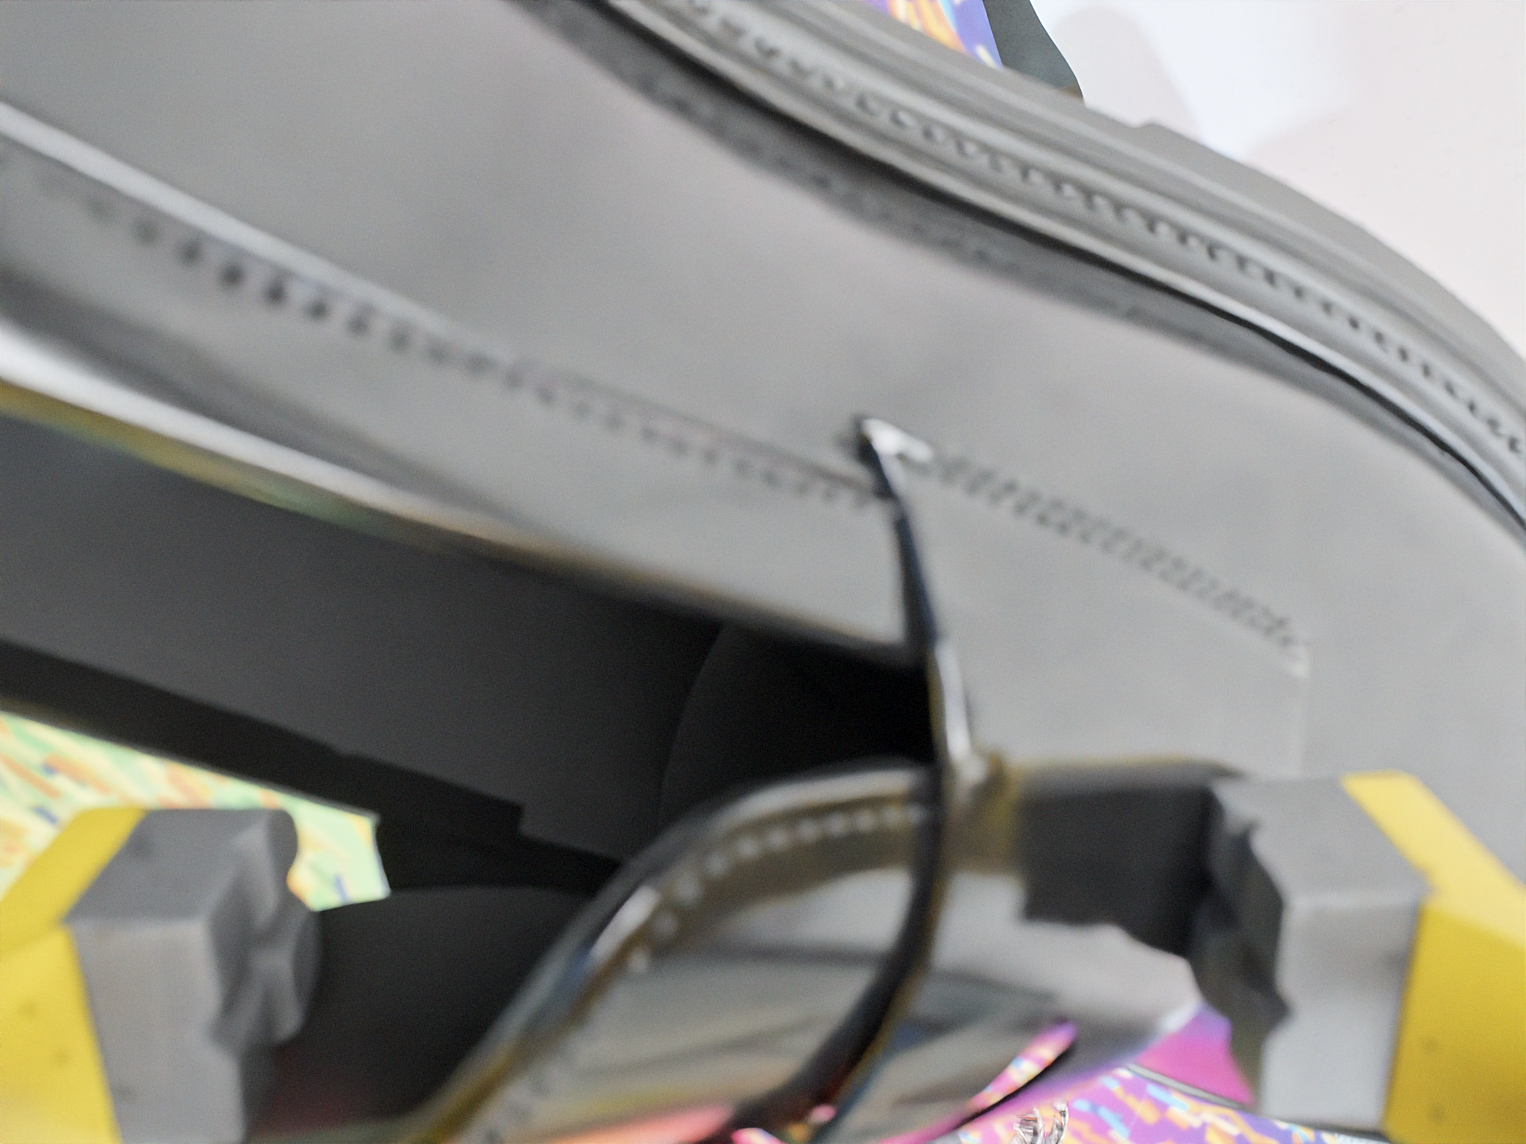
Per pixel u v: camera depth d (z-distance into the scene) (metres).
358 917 0.121
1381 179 0.404
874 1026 0.084
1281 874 0.083
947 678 0.078
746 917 0.071
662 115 0.095
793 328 0.087
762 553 0.075
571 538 0.069
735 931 0.071
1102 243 0.120
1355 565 0.111
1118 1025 0.100
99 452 0.120
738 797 0.072
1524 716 0.123
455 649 0.146
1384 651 0.112
